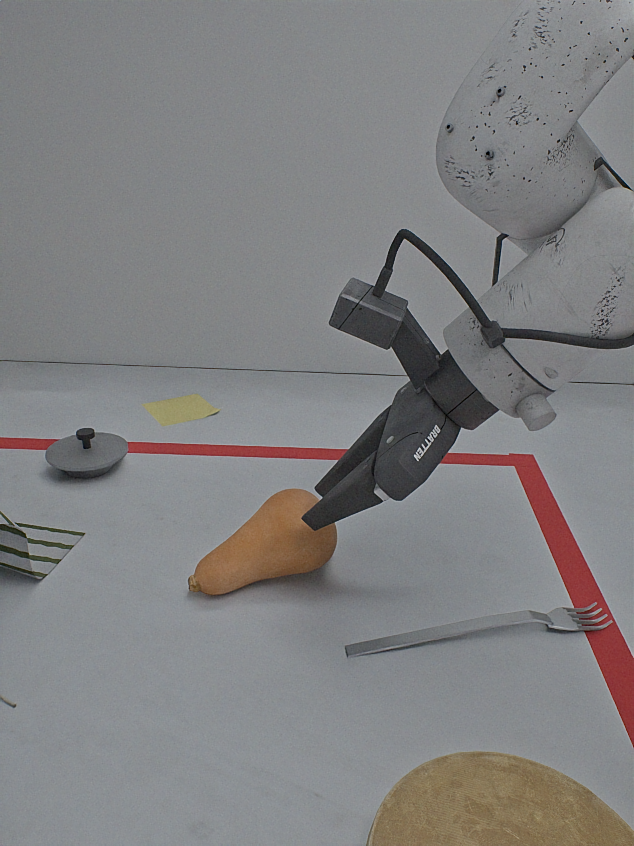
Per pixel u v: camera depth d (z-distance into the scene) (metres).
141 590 0.532
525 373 0.401
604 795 0.381
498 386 0.407
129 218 0.907
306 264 0.924
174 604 0.518
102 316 0.964
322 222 0.901
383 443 0.444
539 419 0.407
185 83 0.839
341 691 0.445
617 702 0.442
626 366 0.966
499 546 0.600
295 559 0.524
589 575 0.565
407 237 0.417
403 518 0.637
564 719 0.429
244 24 0.811
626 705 0.440
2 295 0.956
